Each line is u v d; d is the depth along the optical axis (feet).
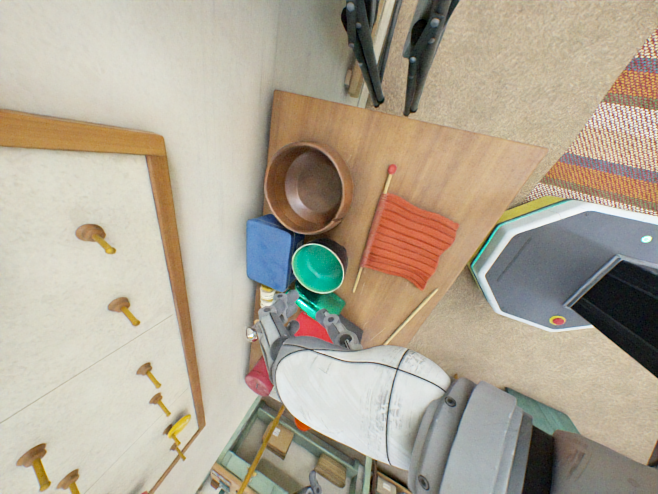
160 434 1.435
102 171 0.637
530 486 0.195
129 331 0.924
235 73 0.986
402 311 1.455
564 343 3.450
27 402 0.683
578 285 2.371
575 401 3.778
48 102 0.533
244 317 2.099
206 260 1.284
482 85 2.591
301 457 7.591
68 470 0.907
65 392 0.777
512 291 2.655
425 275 1.237
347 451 7.773
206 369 1.792
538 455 0.212
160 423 1.388
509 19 2.306
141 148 0.692
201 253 1.224
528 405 3.910
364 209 1.261
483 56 2.490
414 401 0.282
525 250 2.424
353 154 1.157
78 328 0.737
